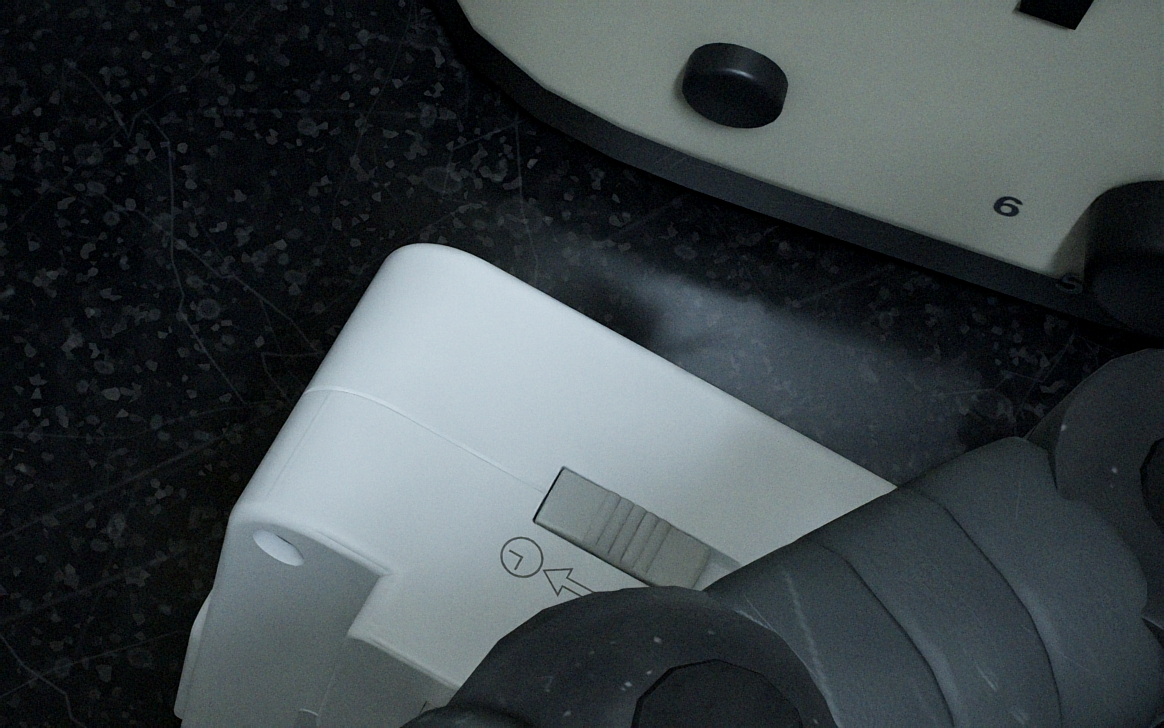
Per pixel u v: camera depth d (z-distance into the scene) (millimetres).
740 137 406
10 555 391
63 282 407
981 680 195
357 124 424
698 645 188
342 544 304
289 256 415
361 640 301
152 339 406
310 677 337
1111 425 206
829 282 428
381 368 313
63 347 403
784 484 315
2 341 402
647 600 193
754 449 316
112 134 417
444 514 307
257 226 416
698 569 309
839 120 397
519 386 314
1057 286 417
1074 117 383
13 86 417
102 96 419
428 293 317
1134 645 201
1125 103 378
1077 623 199
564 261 422
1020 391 427
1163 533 204
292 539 307
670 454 314
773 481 315
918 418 422
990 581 198
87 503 395
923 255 420
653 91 403
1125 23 364
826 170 407
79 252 409
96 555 393
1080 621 199
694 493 313
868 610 195
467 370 314
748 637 191
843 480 317
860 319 427
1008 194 401
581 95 411
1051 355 430
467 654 302
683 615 191
